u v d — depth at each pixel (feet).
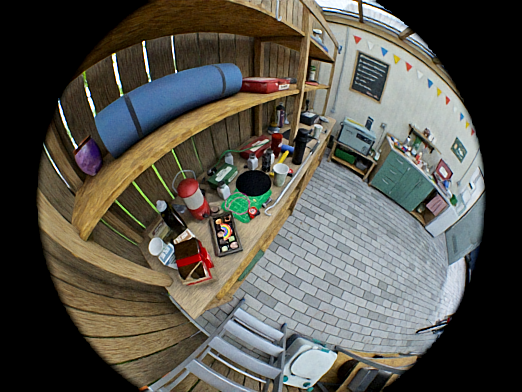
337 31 2.556
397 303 2.614
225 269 1.662
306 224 5.143
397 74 2.392
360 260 4.133
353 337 2.324
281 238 4.812
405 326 1.658
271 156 2.718
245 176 2.641
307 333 2.760
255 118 3.224
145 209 1.862
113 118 0.508
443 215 2.923
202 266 1.227
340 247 4.528
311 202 5.760
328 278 3.872
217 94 1.275
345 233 4.864
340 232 4.901
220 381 0.544
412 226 4.766
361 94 4.707
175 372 0.386
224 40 1.265
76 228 0.327
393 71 2.445
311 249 4.544
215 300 2.113
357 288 3.498
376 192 6.242
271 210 2.229
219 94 1.302
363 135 5.171
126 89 0.726
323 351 1.623
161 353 0.821
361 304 3.085
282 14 1.298
